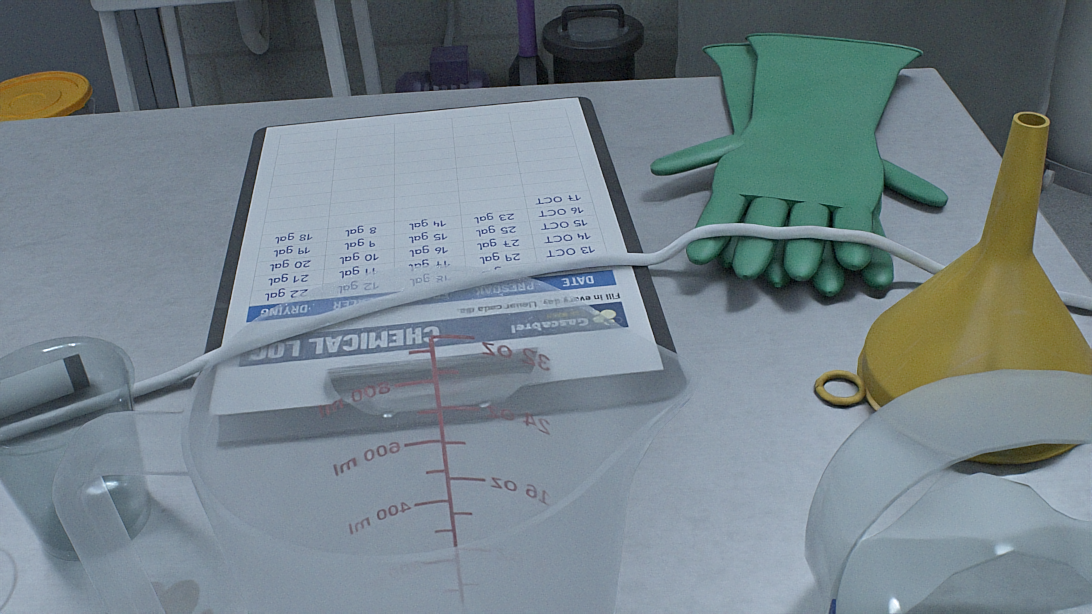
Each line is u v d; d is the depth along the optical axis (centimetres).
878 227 60.8
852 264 56.5
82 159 74.6
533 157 70.0
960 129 71.5
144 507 47.3
